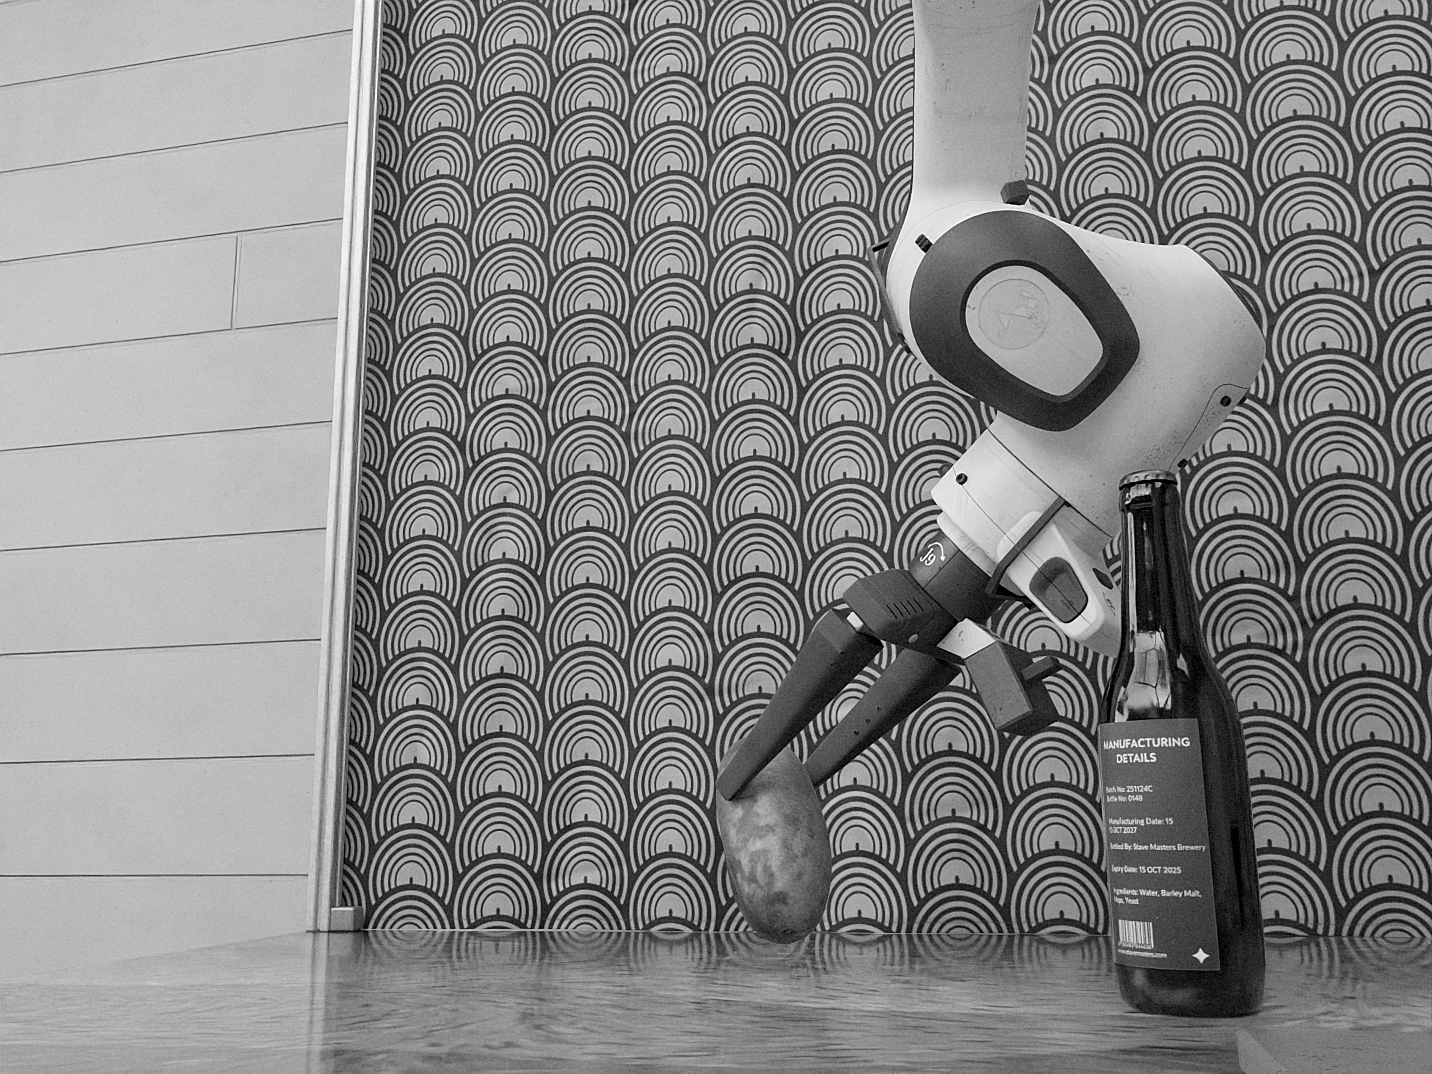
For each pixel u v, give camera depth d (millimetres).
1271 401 937
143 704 1306
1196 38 1007
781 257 1052
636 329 1075
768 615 994
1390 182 944
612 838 991
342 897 1020
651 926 963
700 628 998
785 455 1018
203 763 1276
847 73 1074
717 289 1056
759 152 1073
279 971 719
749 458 1020
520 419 1076
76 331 1422
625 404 1064
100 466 1377
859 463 999
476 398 1086
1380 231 938
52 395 1411
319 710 1029
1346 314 934
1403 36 964
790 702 682
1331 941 817
